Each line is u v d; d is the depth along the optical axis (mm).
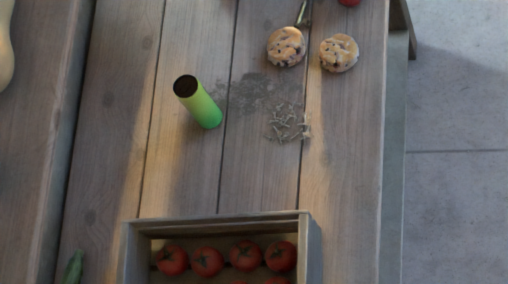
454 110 2846
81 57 2122
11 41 1534
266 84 2053
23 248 1415
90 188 2022
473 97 2853
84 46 2137
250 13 2116
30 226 1426
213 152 2017
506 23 2920
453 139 2817
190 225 1879
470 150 2801
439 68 2895
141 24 2137
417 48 2924
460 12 2948
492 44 2902
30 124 1481
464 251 2707
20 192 1445
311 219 1839
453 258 2704
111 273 1956
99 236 1985
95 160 2042
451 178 2780
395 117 2649
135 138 2048
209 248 1891
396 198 2574
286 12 2106
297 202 1968
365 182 1959
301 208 1956
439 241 2724
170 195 1996
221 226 1877
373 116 2004
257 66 2071
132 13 2149
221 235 1934
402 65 2698
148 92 2080
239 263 1872
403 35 2727
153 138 2042
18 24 1543
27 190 1445
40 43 1527
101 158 2041
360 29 2072
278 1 2118
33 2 1554
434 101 2862
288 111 2029
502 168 2773
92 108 2083
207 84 2070
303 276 1773
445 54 2908
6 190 1449
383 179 2595
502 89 2851
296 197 1967
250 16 2113
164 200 1994
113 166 2032
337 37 2034
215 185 1992
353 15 2085
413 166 2804
